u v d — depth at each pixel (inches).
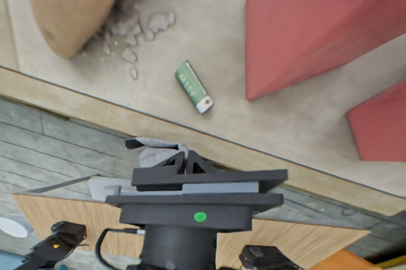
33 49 5.41
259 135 6.10
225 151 6.76
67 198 18.51
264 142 6.24
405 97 3.88
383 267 38.97
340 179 6.81
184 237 3.26
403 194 6.76
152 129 6.61
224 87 5.31
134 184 3.65
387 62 4.42
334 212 36.60
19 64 5.76
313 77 4.84
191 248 3.22
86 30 4.27
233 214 2.92
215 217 3.02
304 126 5.69
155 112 6.12
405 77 4.55
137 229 4.98
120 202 3.67
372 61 4.45
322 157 6.28
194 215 3.16
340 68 4.63
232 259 20.89
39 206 19.62
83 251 68.02
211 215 3.05
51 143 35.83
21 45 5.39
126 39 4.90
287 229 15.97
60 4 3.70
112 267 3.76
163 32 4.69
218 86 5.32
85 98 6.22
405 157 4.81
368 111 4.66
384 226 37.06
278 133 5.96
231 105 5.61
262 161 6.80
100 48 5.13
